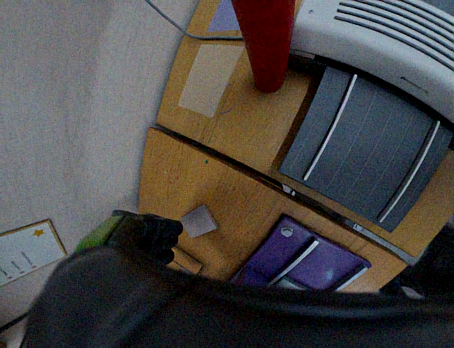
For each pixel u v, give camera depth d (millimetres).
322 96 120
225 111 215
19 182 100
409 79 58
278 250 182
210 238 258
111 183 274
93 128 186
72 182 185
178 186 271
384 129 94
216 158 233
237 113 207
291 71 156
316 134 132
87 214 237
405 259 550
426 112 65
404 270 232
